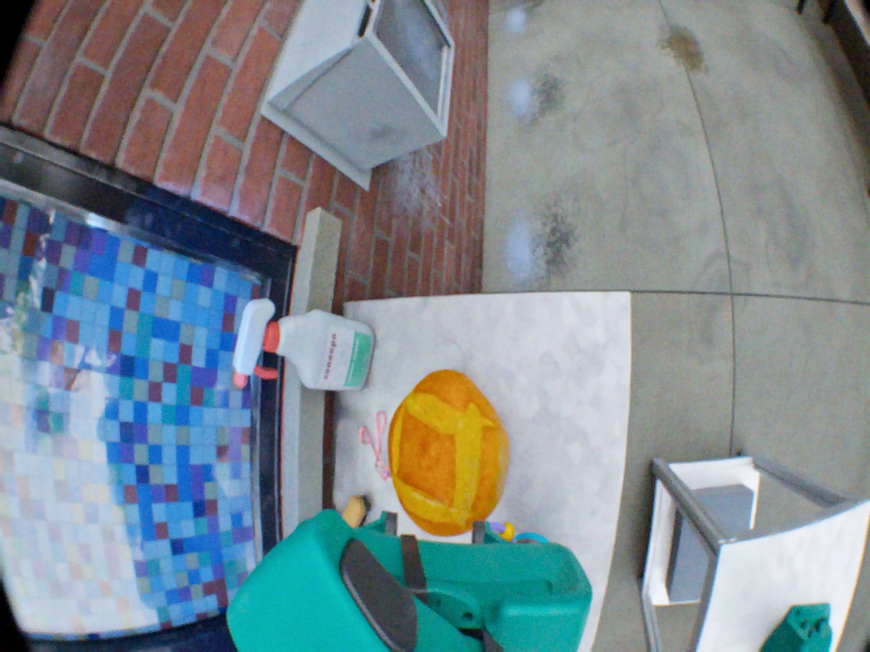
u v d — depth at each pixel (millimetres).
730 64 762
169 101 253
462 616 122
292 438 484
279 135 459
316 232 515
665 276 968
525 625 112
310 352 416
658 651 483
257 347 346
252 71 379
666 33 959
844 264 412
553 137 1270
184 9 224
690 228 916
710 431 806
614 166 1109
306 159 524
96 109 139
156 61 212
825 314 498
